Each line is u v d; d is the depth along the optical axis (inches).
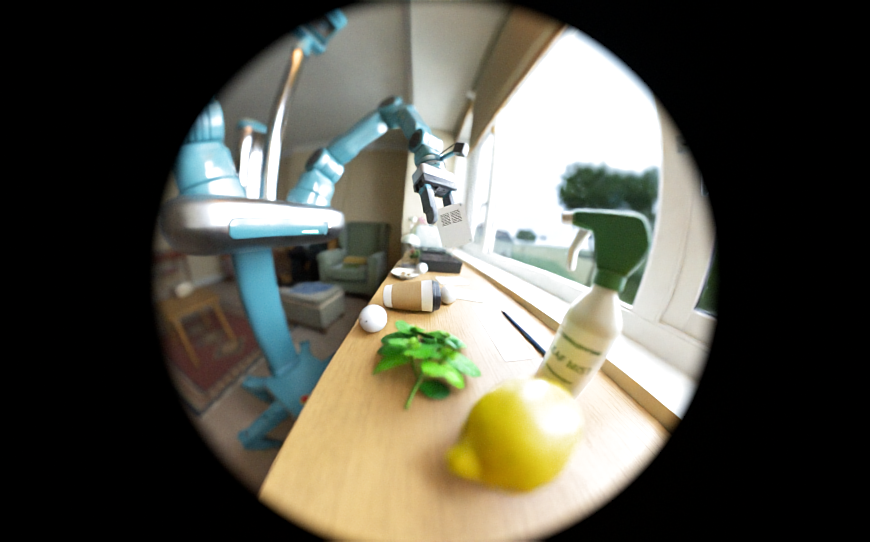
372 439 3.18
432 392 5.00
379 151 74.96
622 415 2.93
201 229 4.06
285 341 19.63
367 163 76.42
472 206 55.21
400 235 91.87
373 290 67.90
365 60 21.06
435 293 10.61
